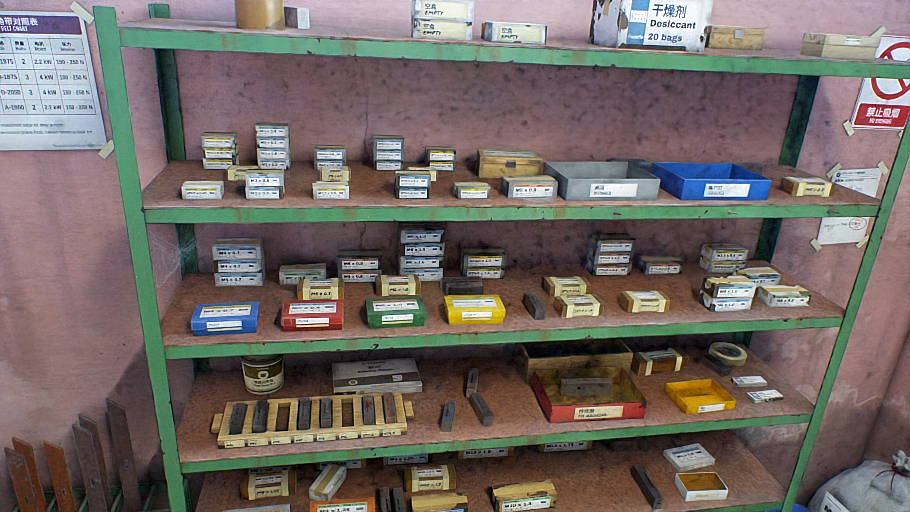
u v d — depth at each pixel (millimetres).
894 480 2003
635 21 1247
